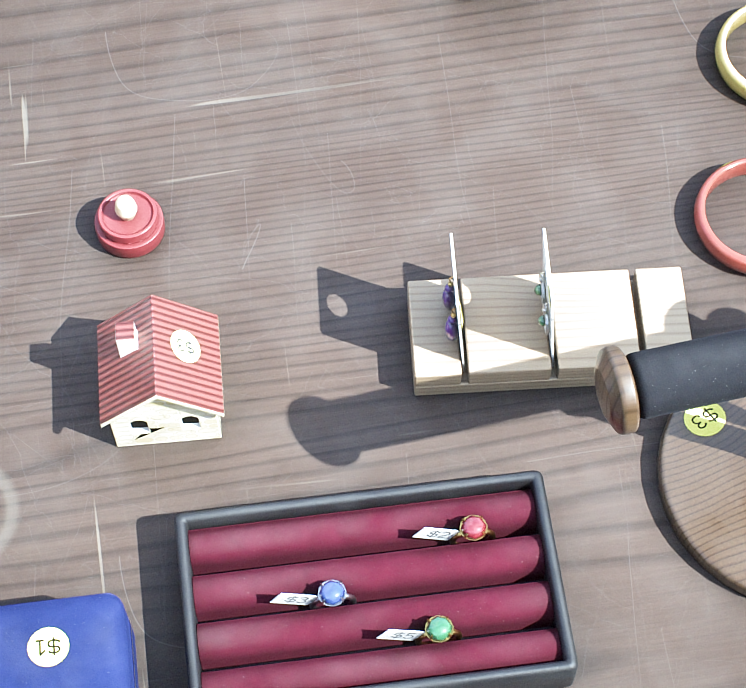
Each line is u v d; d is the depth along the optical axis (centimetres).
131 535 97.9
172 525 98.2
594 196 107.6
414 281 102.3
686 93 111.0
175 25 113.4
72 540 97.8
